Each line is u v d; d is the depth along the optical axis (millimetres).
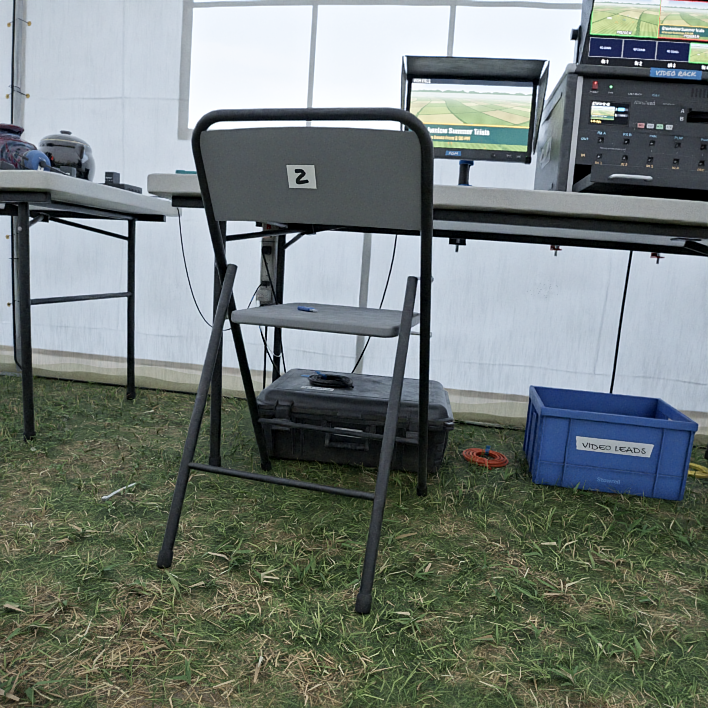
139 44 2054
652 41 1468
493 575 1012
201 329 2188
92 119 2122
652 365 1957
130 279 1974
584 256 1938
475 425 2013
